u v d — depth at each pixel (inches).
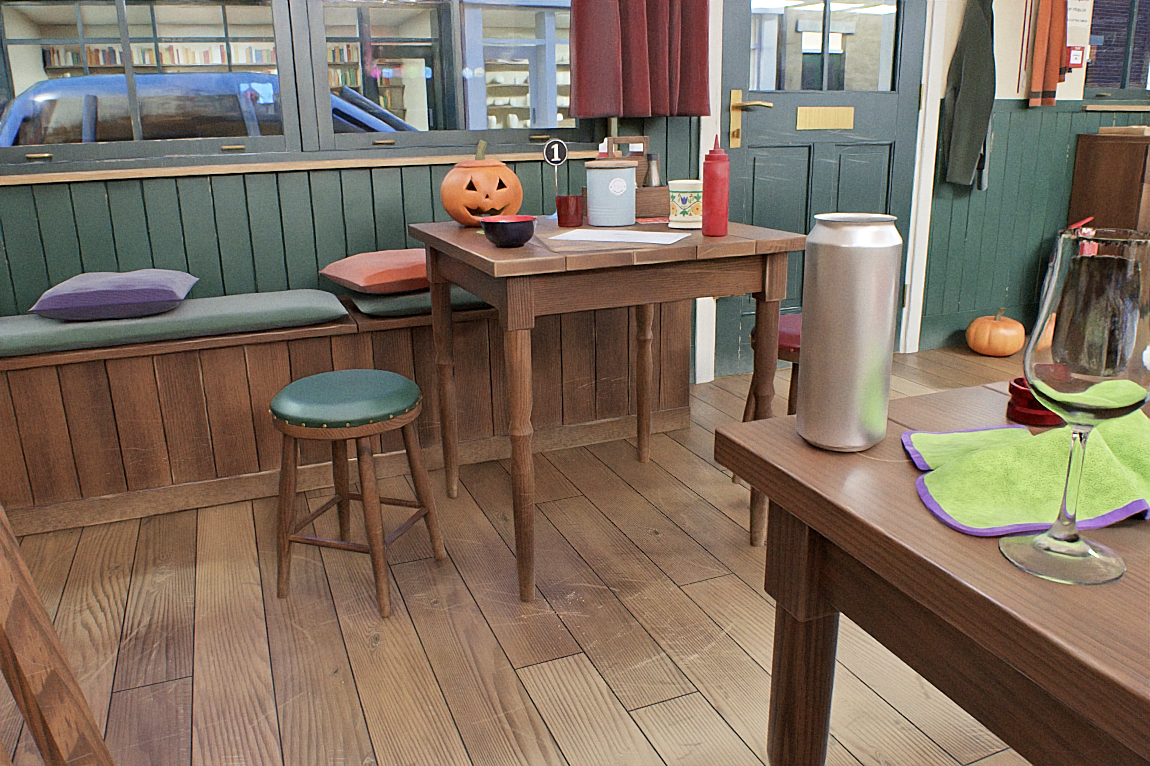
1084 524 19.81
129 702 59.03
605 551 79.47
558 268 62.79
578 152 112.45
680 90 112.30
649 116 105.98
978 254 144.97
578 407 104.16
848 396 23.95
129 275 86.91
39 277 93.68
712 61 116.81
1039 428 26.42
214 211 98.95
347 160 102.91
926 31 129.43
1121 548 18.91
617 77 102.95
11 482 82.56
